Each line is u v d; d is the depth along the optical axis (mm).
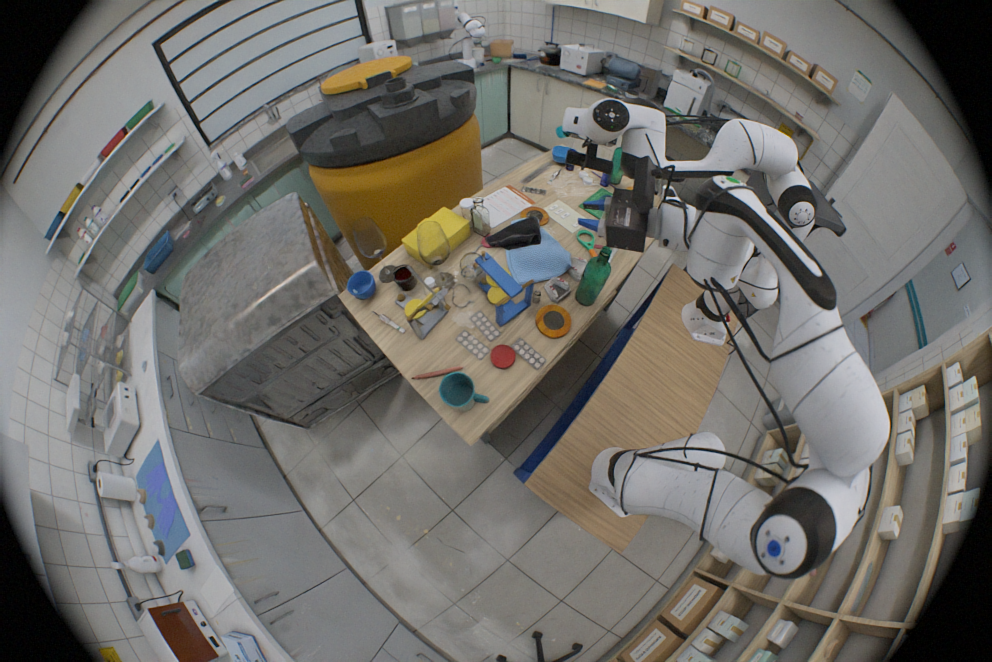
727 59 1038
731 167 407
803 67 559
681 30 1103
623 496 431
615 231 464
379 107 884
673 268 1071
